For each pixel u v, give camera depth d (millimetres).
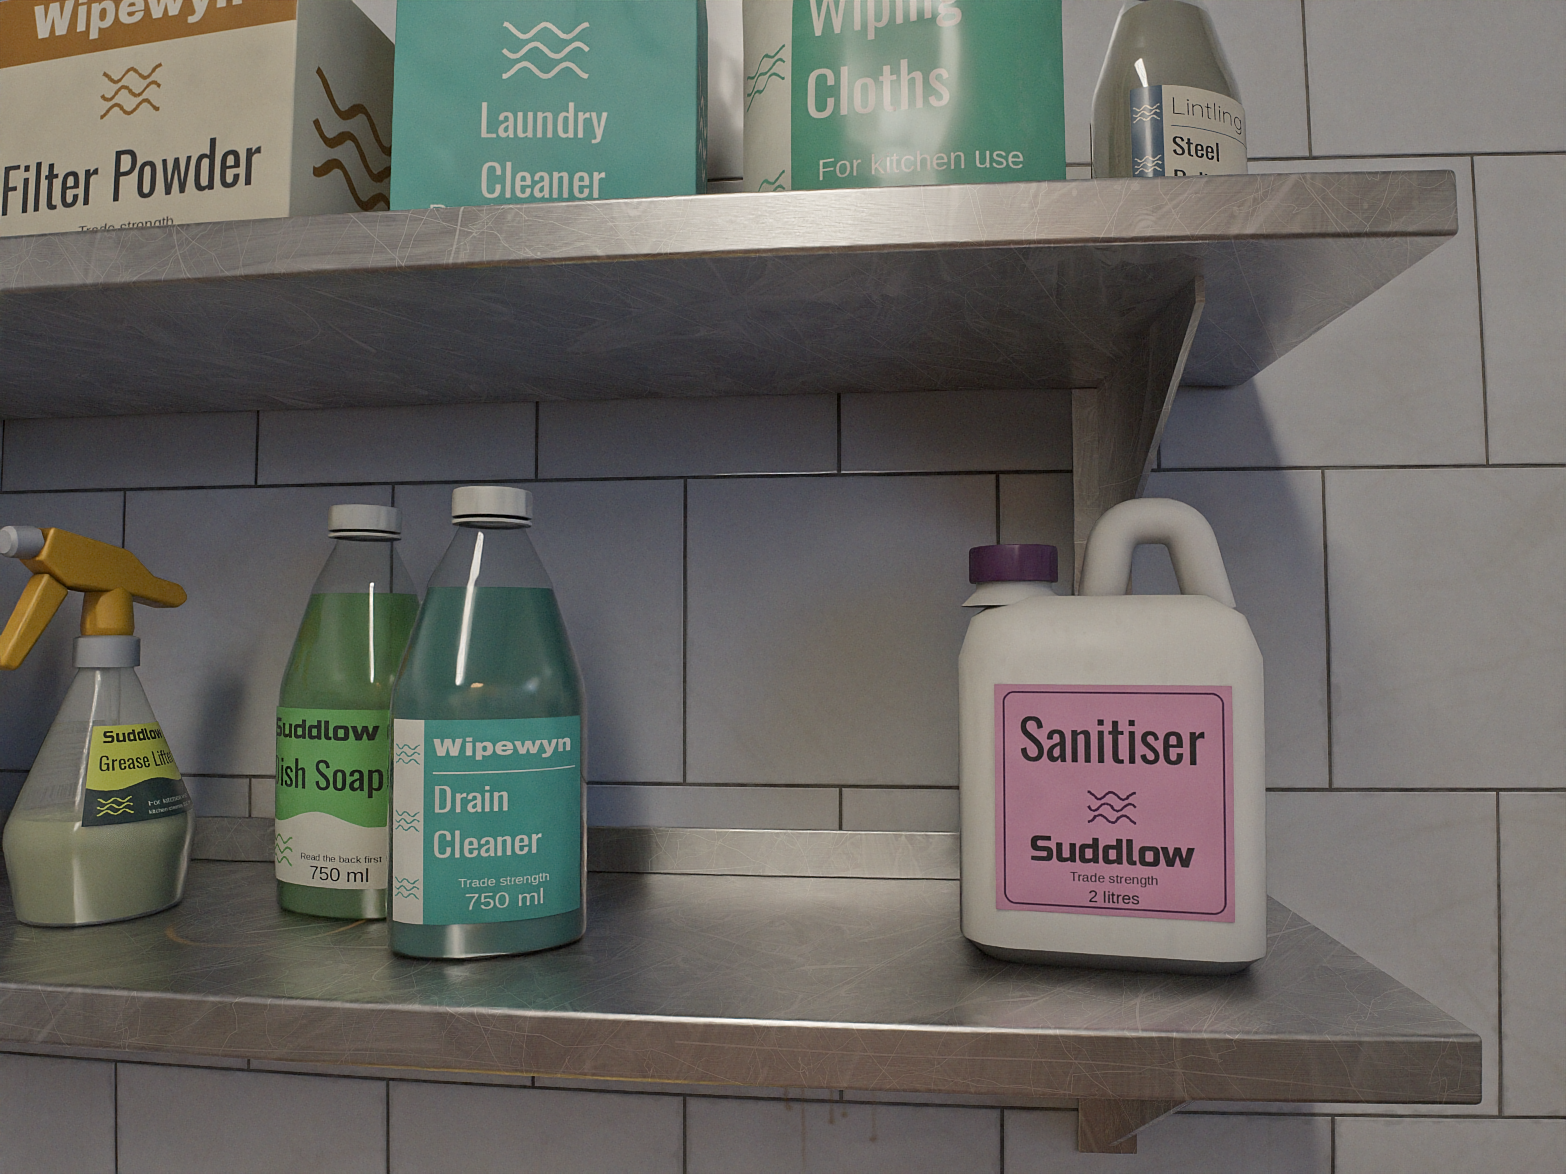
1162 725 433
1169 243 389
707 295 450
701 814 635
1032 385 612
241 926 508
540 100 503
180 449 680
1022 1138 607
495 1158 638
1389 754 596
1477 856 589
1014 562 477
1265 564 608
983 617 471
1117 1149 596
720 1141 624
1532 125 604
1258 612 607
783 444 640
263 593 670
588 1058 393
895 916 532
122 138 501
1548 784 587
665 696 640
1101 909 436
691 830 629
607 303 460
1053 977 434
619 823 639
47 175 509
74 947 468
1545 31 605
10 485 692
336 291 440
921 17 460
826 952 471
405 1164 643
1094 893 437
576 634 648
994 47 454
